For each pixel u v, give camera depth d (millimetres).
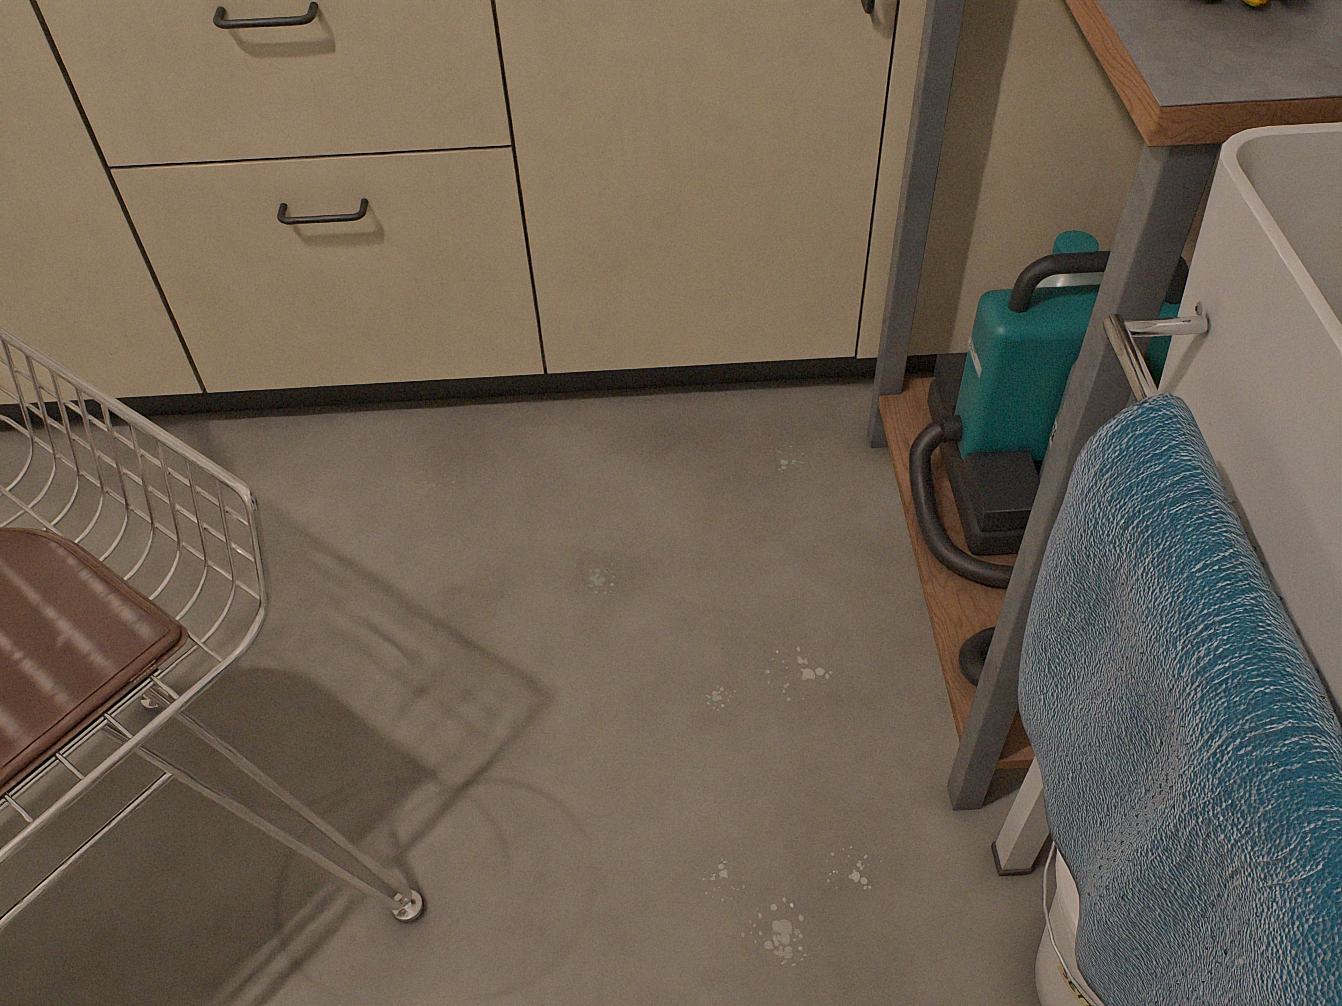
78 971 1231
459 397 1772
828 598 1516
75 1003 1210
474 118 1353
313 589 1547
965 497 1425
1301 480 581
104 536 1616
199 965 1232
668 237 1490
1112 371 829
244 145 1363
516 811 1335
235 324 1556
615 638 1485
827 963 1216
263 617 946
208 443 1726
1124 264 767
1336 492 550
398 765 1377
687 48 1304
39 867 1307
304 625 1510
